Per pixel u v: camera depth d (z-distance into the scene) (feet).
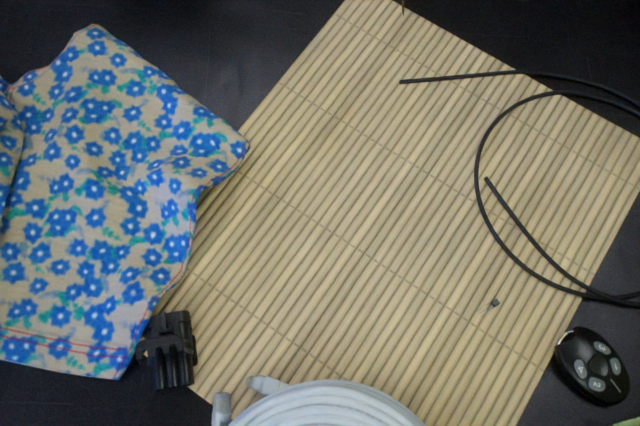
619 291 1.522
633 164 1.634
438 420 1.390
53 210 1.511
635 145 1.654
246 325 1.451
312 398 1.218
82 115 1.570
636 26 1.806
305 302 1.475
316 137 1.632
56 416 1.379
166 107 1.597
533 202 1.586
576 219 1.574
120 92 1.613
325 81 1.694
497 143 1.643
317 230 1.540
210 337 1.438
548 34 1.786
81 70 1.611
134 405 1.391
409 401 1.402
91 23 1.748
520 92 1.701
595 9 1.823
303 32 1.762
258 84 1.696
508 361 1.442
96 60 1.620
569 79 1.726
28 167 1.538
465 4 1.815
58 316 1.437
